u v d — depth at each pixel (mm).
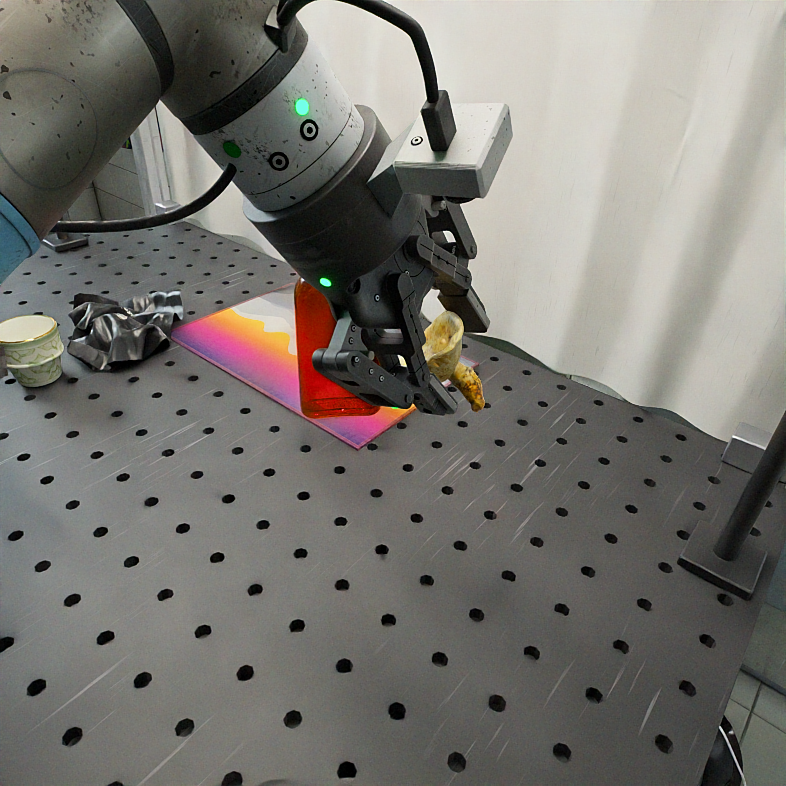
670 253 641
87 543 521
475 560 525
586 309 733
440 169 218
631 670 446
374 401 333
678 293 649
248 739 393
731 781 1077
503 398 736
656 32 564
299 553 531
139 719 401
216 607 474
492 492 597
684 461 651
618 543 549
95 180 2836
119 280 966
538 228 747
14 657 433
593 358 766
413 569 514
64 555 510
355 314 293
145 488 580
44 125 165
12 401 686
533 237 758
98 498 566
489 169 220
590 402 737
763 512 591
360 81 825
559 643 462
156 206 1184
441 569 515
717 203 590
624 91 600
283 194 248
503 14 651
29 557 506
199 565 507
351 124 248
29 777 369
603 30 602
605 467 637
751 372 634
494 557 529
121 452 622
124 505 560
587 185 668
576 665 447
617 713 419
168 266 1020
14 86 158
